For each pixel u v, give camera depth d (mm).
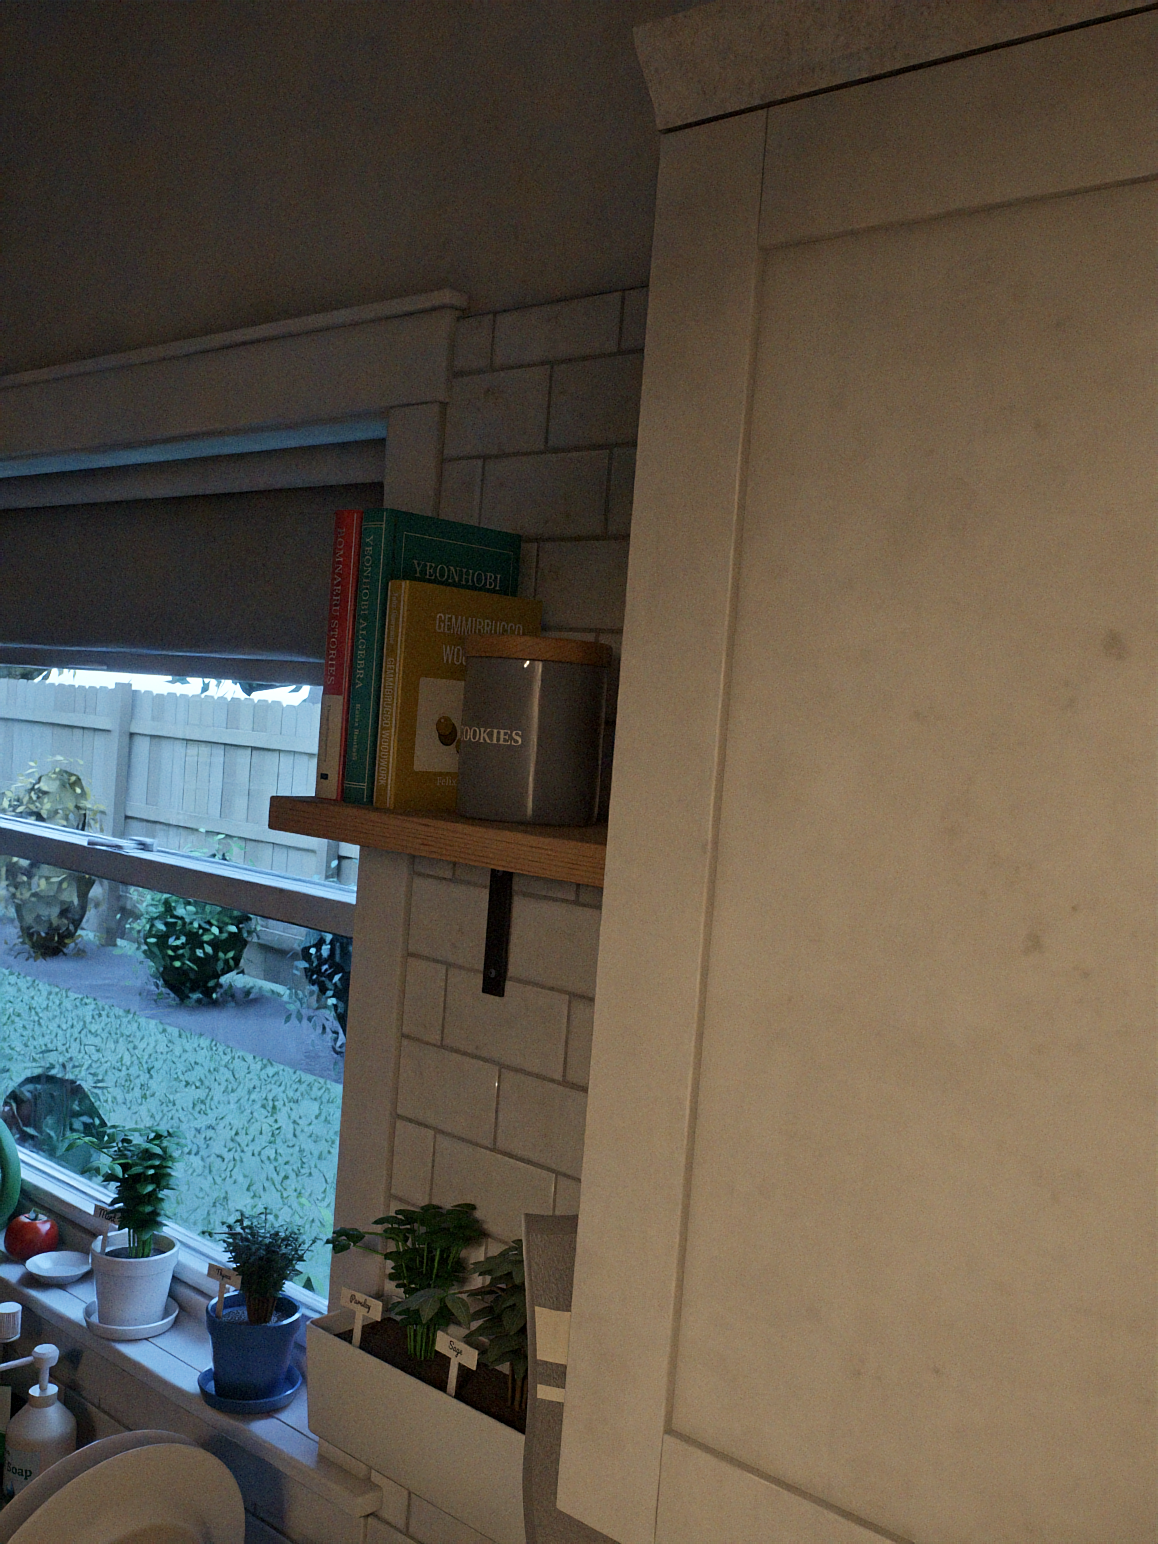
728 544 765
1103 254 645
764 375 762
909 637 704
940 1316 687
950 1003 686
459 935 1353
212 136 1649
